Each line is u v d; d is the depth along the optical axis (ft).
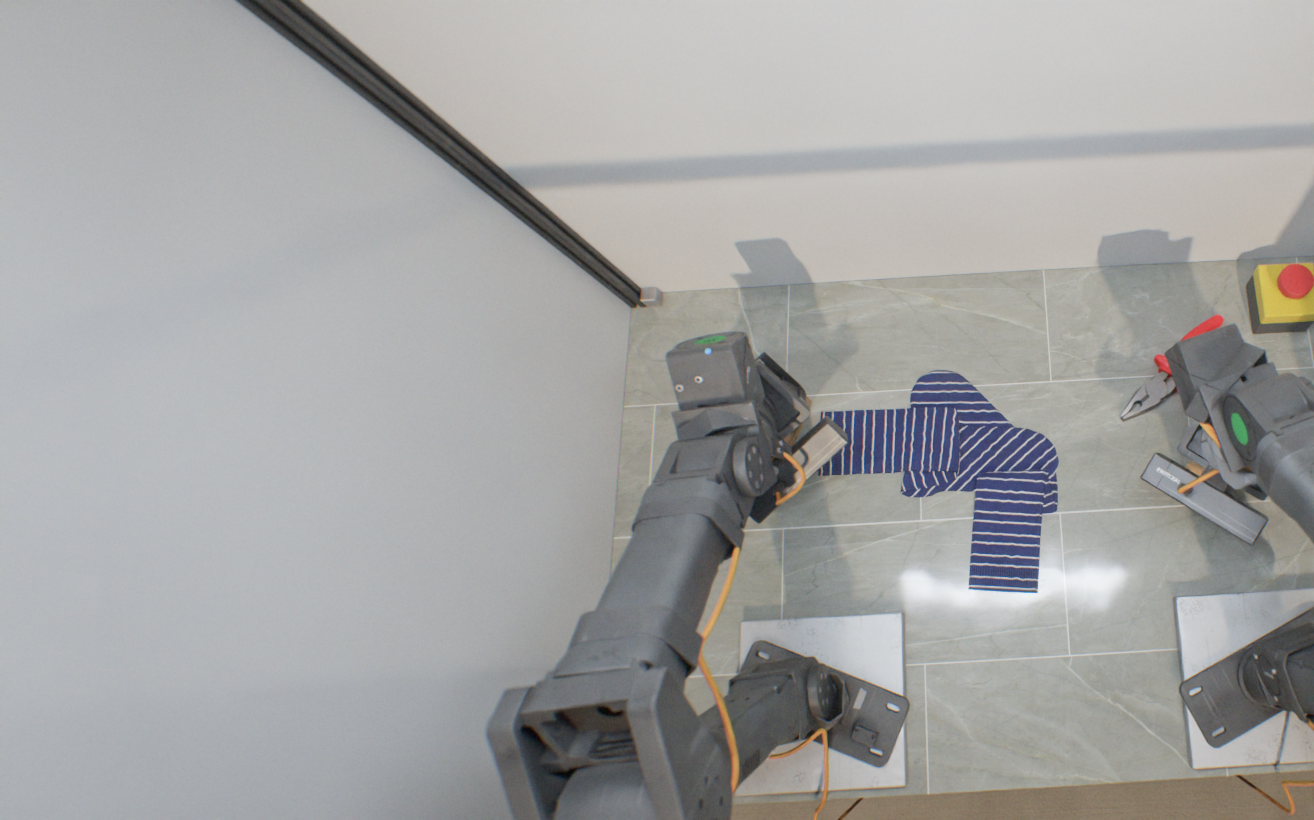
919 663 2.653
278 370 1.572
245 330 1.516
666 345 2.948
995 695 2.625
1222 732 2.528
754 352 2.938
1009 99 2.025
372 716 1.739
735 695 1.941
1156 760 2.571
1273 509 2.778
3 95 1.210
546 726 1.261
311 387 1.637
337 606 1.668
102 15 1.342
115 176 1.337
